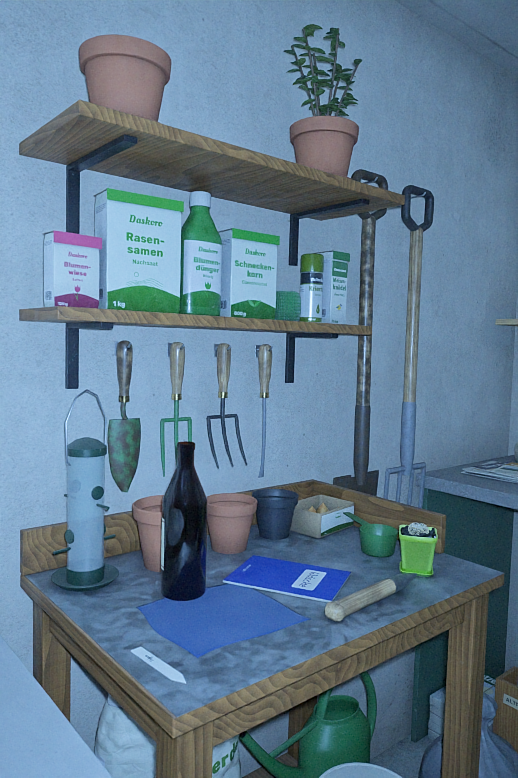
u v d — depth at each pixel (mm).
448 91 1909
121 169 1160
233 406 1447
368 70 1665
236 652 869
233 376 1440
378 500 1438
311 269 1413
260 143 1442
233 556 1261
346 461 1724
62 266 1029
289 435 1573
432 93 1857
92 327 1070
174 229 1146
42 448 1156
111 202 1073
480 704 1229
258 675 810
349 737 1448
